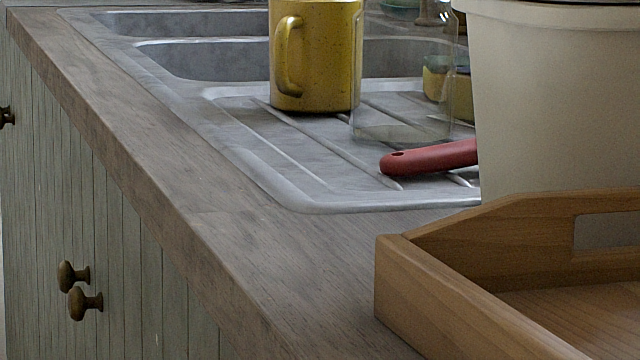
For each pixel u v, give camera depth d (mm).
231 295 623
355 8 1063
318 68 1059
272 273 626
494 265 567
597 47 589
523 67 611
